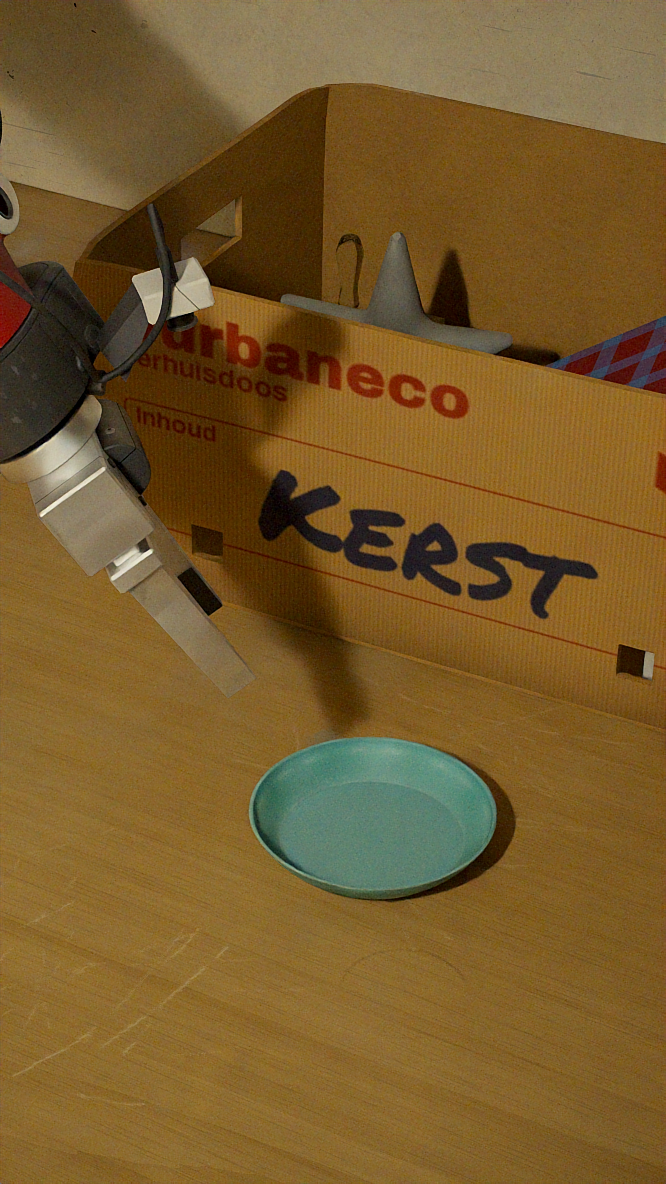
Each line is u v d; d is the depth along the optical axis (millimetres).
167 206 1693
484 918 1413
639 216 1809
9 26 2202
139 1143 1259
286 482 1604
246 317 1554
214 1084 1296
